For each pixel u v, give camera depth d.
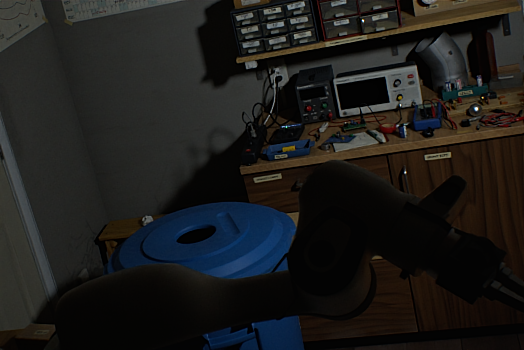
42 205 3.282
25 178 3.183
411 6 3.269
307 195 1.099
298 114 3.381
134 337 1.093
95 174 3.815
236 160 3.648
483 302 2.984
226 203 2.867
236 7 3.174
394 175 2.887
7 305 2.932
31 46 3.399
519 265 2.908
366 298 1.132
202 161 3.683
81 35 3.593
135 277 1.107
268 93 3.511
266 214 2.705
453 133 2.799
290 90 3.487
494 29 3.236
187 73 3.554
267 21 3.132
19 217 3.098
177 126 3.649
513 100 2.917
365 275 1.079
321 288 1.043
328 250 1.043
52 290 3.226
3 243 2.970
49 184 3.367
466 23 3.249
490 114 2.880
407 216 1.041
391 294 3.047
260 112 3.548
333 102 3.183
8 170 3.055
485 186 2.835
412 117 3.034
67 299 1.130
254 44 3.171
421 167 2.857
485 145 2.786
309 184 1.099
